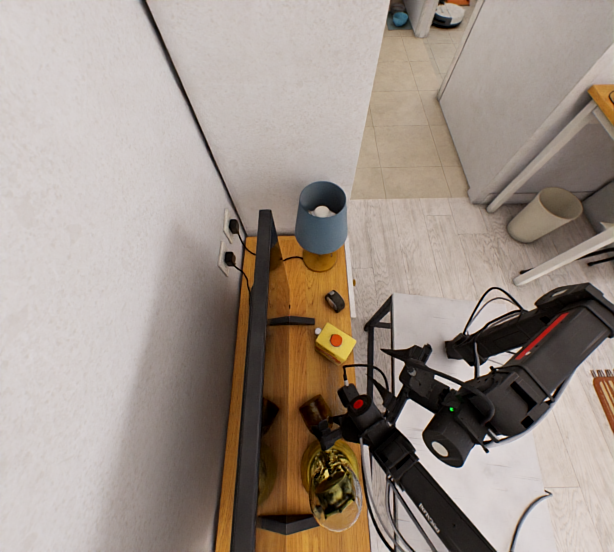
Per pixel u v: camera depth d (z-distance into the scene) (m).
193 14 0.414
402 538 0.565
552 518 1.038
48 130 0.257
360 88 0.523
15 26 0.230
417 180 1.783
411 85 2.230
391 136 1.967
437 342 0.802
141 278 0.394
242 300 0.894
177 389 0.493
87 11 0.306
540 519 0.626
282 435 0.561
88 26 0.307
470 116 1.733
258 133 0.611
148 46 0.424
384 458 0.526
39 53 0.250
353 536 0.638
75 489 0.278
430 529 0.620
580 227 1.614
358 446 0.716
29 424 0.234
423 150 1.903
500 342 0.582
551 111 1.129
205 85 0.512
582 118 1.080
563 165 1.416
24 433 0.230
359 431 0.573
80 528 0.283
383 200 1.712
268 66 0.483
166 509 0.448
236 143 0.635
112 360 0.334
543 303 0.470
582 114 1.079
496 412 0.357
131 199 0.376
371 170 1.824
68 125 0.279
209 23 0.425
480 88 1.628
